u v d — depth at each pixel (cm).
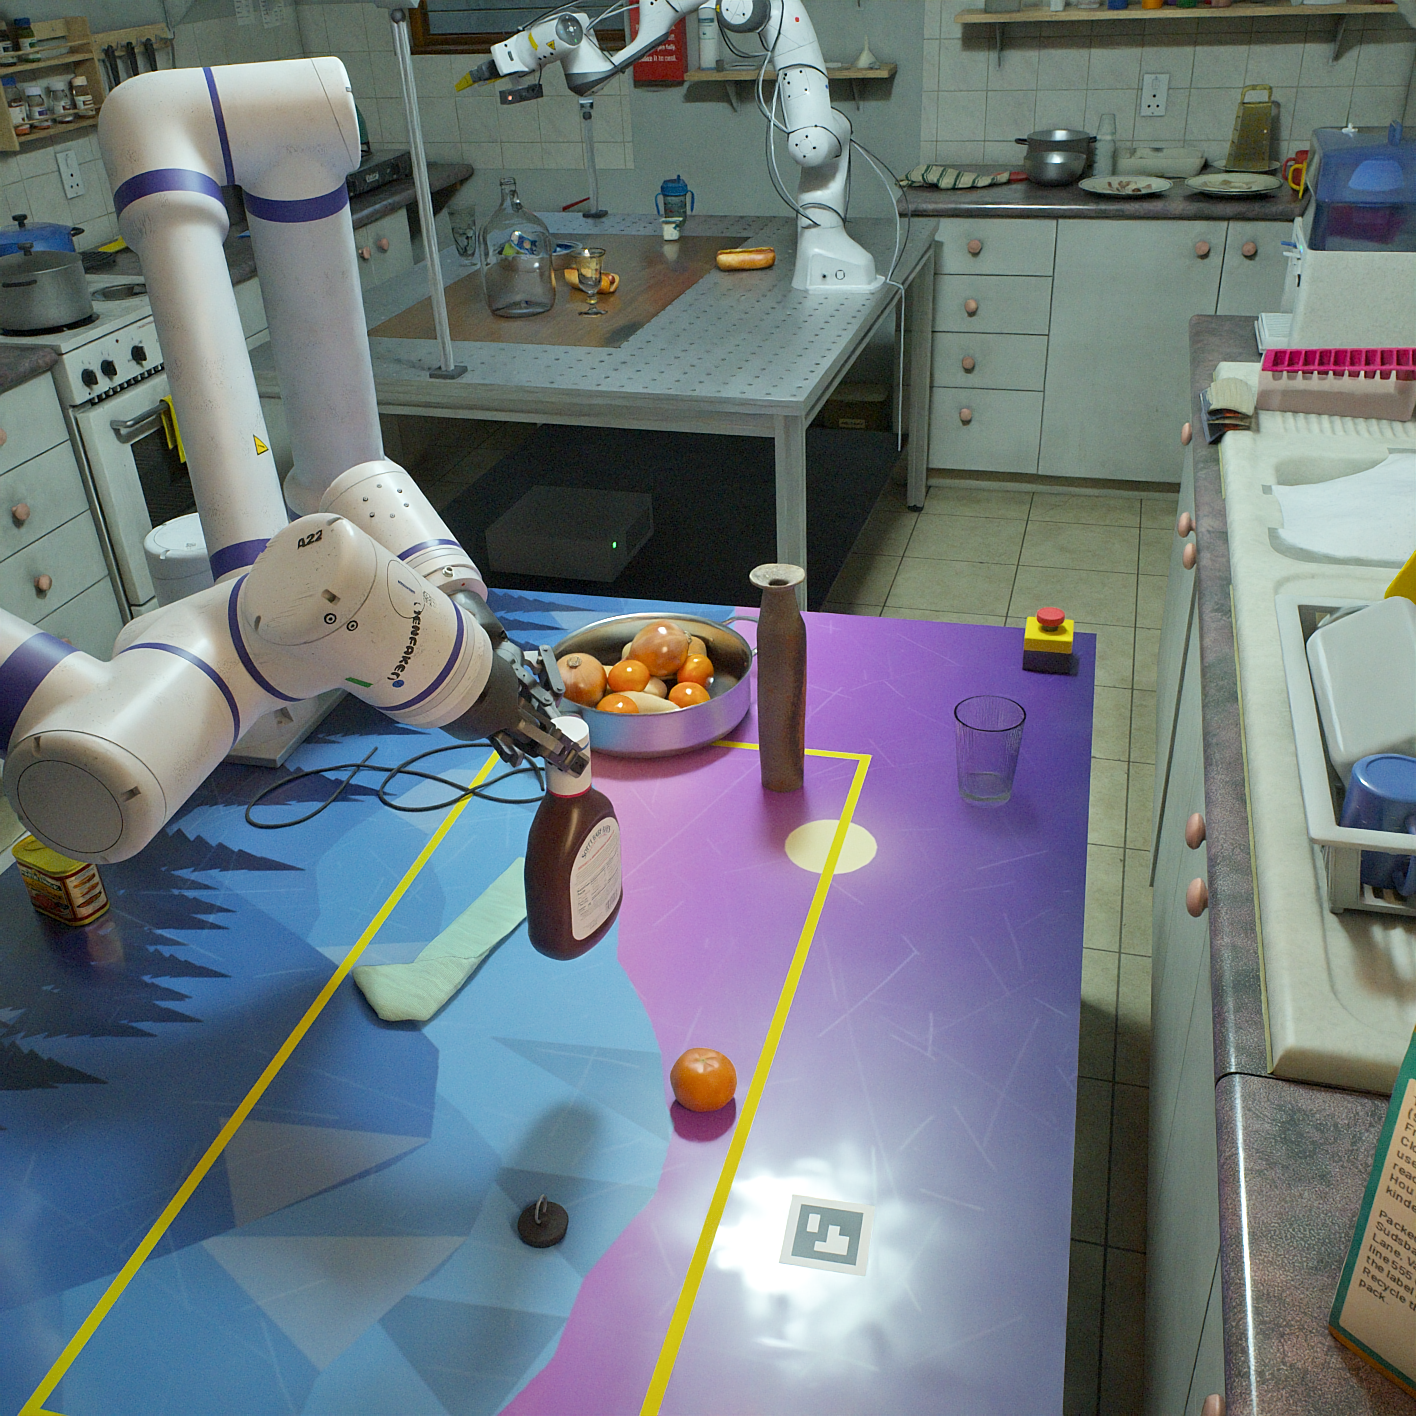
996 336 420.3
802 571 169.2
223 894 168.4
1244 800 141.7
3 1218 128.0
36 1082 142.7
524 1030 146.0
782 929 158.1
